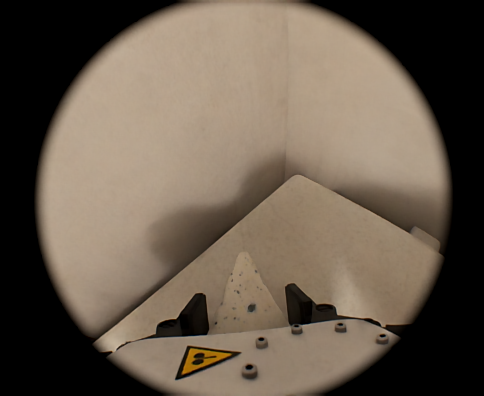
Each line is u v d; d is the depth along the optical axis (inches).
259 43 8.21
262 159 13.32
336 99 9.51
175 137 7.96
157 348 2.13
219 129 9.38
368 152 9.95
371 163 10.19
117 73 5.25
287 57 9.88
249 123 10.62
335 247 7.94
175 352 2.01
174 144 8.10
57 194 5.65
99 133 5.81
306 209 9.49
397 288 6.38
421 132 7.20
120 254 8.89
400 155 8.64
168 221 10.11
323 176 13.66
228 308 4.55
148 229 9.41
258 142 12.04
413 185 8.91
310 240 8.33
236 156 11.27
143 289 11.39
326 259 7.66
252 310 4.45
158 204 9.10
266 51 8.73
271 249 8.30
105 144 6.13
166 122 7.34
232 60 7.81
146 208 8.72
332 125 10.67
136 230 8.91
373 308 6.12
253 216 9.64
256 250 8.37
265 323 4.23
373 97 8.03
